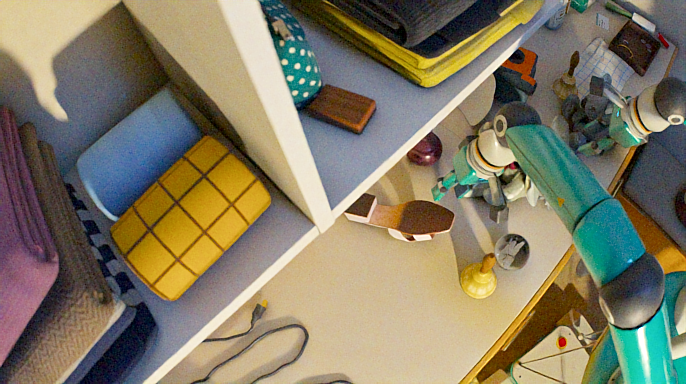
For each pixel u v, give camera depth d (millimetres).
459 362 822
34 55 368
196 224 350
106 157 390
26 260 219
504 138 569
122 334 364
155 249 337
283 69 412
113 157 391
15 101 379
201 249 357
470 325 854
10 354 253
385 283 926
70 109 454
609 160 974
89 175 385
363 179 427
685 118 452
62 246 294
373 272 942
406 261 942
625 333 396
